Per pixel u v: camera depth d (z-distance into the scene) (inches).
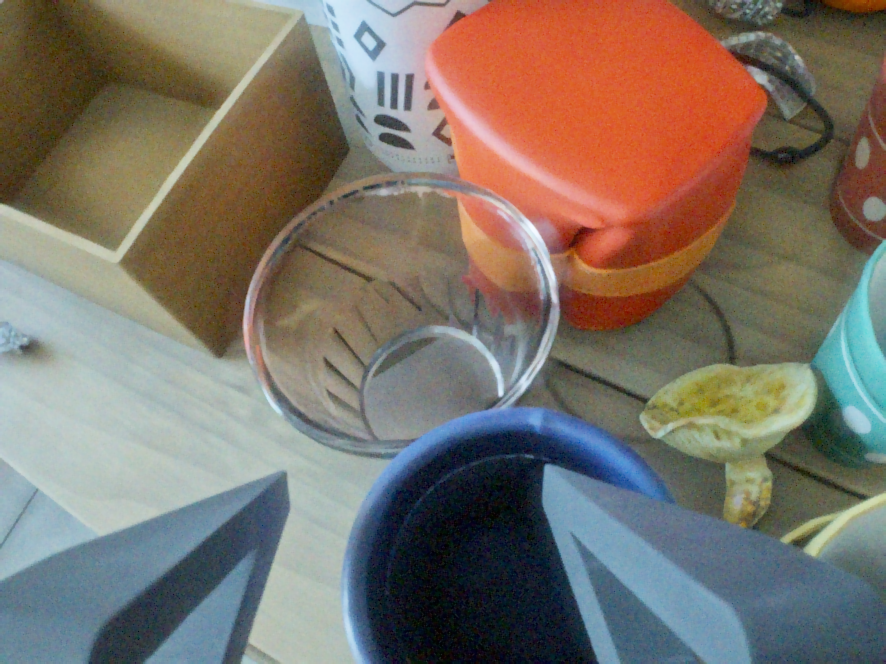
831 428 8.47
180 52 11.86
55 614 2.62
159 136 13.12
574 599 8.61
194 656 3.97
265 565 4.87
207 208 9.25
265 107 9.67
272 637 8.97
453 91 7.49
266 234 10.96
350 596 5.17
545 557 8.89
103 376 11.04
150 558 3.36
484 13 8.02
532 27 7.83
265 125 9.83
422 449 5.65
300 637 8.94
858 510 4.93
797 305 10.41
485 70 7.57
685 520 3.93
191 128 13.11
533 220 7.76
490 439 5.89
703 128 6.97
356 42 8.86
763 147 11.83
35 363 11.29
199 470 10.15
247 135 9.51
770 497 9.16
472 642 8.50
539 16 7.90
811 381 8.01
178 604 3.34
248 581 4.49
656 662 4.00
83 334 11.45
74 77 13.18
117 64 13.23
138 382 10.92
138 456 10.34
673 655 4.04
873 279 7.65
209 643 4.05
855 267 10.60
